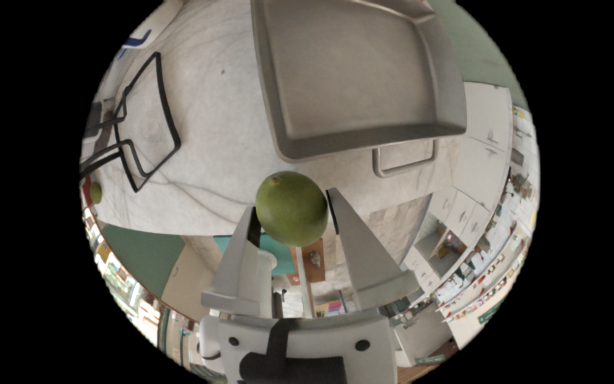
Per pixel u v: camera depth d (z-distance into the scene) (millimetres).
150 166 107
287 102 113
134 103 64
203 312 761
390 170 107
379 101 122
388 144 89
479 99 417
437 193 1182
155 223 137
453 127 114
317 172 146
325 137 119
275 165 136
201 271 1125
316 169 144
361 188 162
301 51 94
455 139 160
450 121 117
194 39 63
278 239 97
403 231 1549
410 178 170
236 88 102
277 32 82
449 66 76
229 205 145
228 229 158
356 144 92
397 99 122
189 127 105
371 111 125
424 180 177
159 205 128
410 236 1654
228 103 106
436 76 106
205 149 118
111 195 87
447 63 76
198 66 82
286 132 119
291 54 94
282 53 93
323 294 1967
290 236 93
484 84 285
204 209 142
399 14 67
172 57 63
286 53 93
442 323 1225
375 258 61
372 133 113
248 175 136
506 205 390
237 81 99
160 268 564
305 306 631
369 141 94
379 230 1426
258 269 313
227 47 81
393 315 1601
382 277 52
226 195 140
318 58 99
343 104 120
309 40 90
